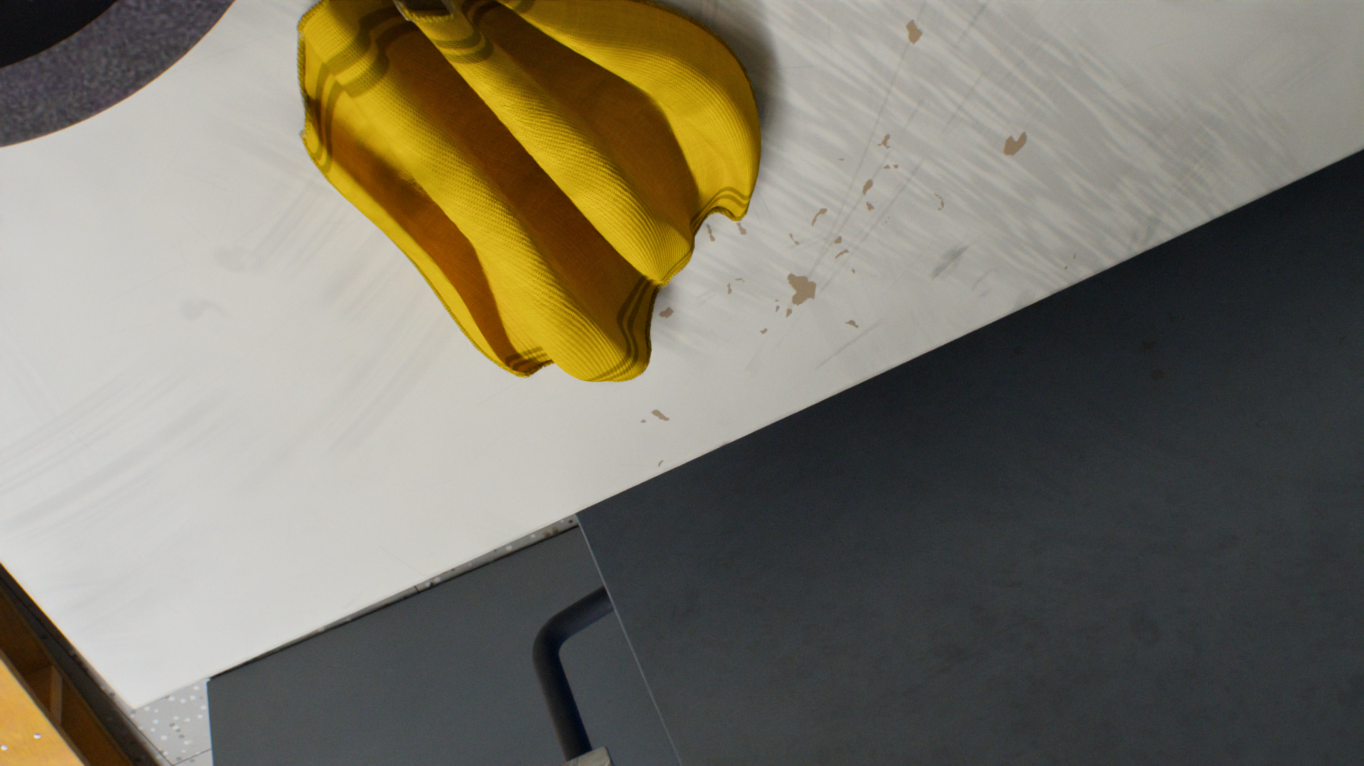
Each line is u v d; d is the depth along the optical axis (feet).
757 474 1.540
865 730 1.241
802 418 1.589
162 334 1.071
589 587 5.008
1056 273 1.350
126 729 5.163
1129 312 1.563
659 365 1.254
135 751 5.245
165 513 1.169
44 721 4.544
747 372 1.293
